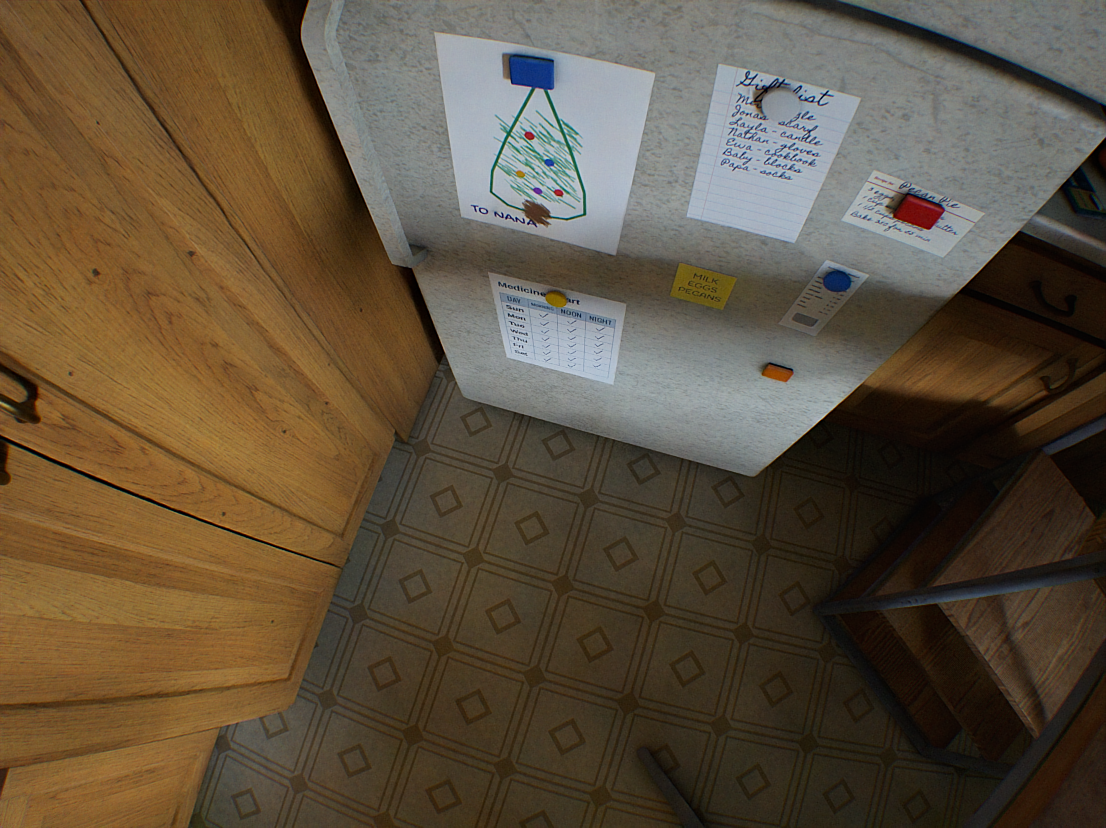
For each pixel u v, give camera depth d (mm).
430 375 1481
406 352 1280
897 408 1142
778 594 1258
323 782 1087
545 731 1144
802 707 1144
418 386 1415
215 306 611
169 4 411
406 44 483
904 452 1397
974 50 338
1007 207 424
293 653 1019
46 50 304
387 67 515
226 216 602
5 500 373
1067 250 607
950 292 550
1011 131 359
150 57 418
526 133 555
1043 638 754
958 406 1049
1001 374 904
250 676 868
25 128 314
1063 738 310
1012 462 992
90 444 464
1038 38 286
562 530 1338
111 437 491
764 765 1093
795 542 1309
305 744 1123
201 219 541
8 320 351
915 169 434
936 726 1044
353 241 914
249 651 846
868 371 744
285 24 575
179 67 456
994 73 330
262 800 1060
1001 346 841
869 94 389
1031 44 292
